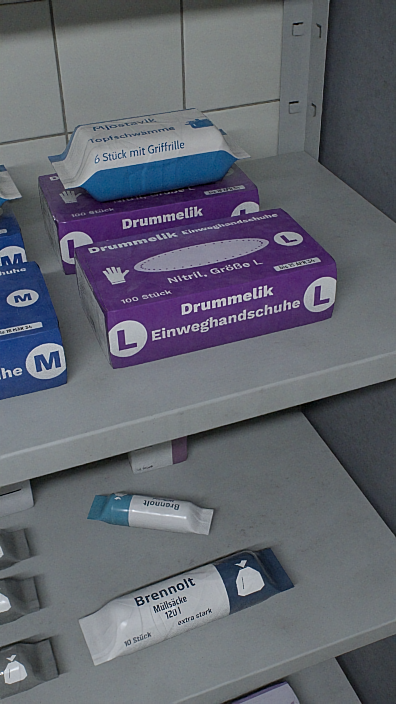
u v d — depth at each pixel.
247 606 0.985
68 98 0.951
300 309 0.741
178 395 0.677
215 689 0.927
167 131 0.821
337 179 1.012
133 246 0.758
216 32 0.972
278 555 1.076
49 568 1.066
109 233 0.823
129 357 0.703
